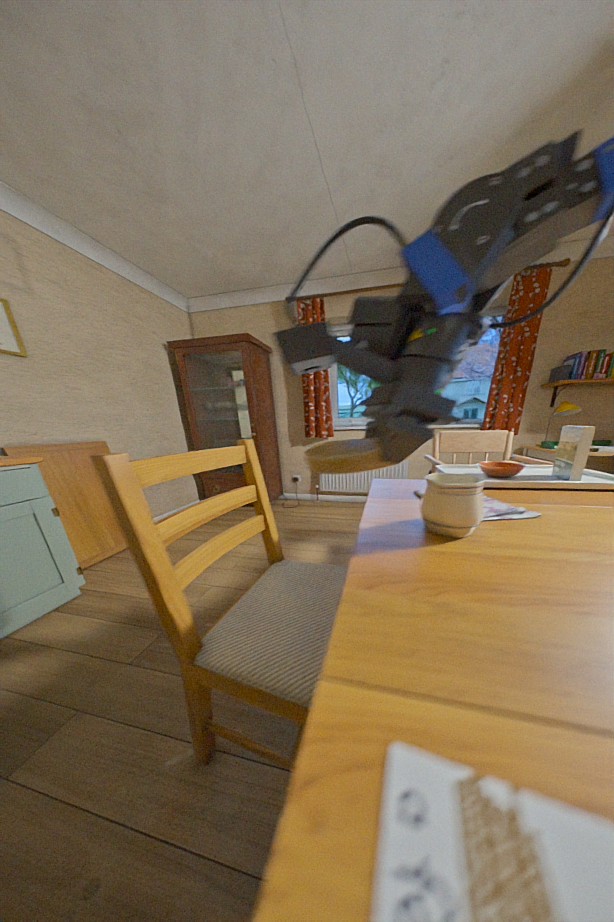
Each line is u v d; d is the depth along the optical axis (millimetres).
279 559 776
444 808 121
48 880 432
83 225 1362
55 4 653
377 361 232
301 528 1876
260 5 662
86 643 909
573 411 1722
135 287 1801
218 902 409
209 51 741
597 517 473
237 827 485
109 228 1387
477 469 909
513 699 168
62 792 537
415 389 212
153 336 1950
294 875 104
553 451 1603
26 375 1273
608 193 151
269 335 2191
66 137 951
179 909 404
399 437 208
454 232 179
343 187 1176
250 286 1994
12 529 918
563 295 1715
